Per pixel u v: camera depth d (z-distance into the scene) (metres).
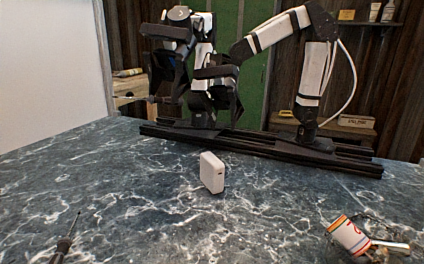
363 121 2.299
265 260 0.447
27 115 0.850
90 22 1.031
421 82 1.833
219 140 0.874
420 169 0.804
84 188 0.635
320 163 0.783
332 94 2.578
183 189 0.648
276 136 0.884
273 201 0.613
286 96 2.735
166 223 0.527
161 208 0.572
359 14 2.265
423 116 1.733
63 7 0.910
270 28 0.687
